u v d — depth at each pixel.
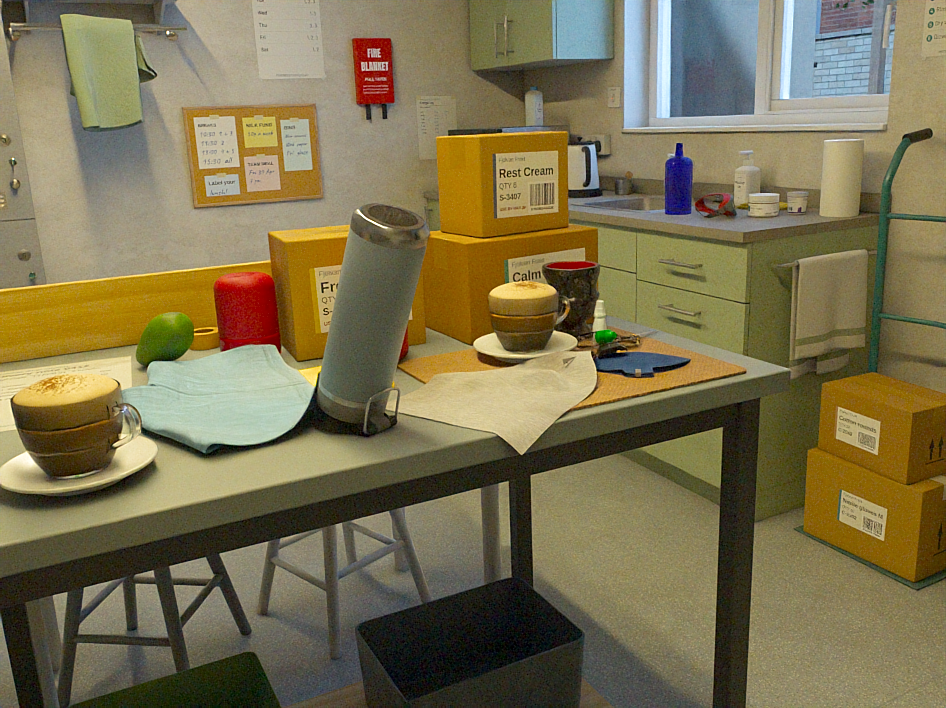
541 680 1.519
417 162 4.211
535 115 3.920
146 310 1.388
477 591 1.731
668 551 2.500
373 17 3.963
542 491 2.936
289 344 1.284
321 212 4.043
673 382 1.069
